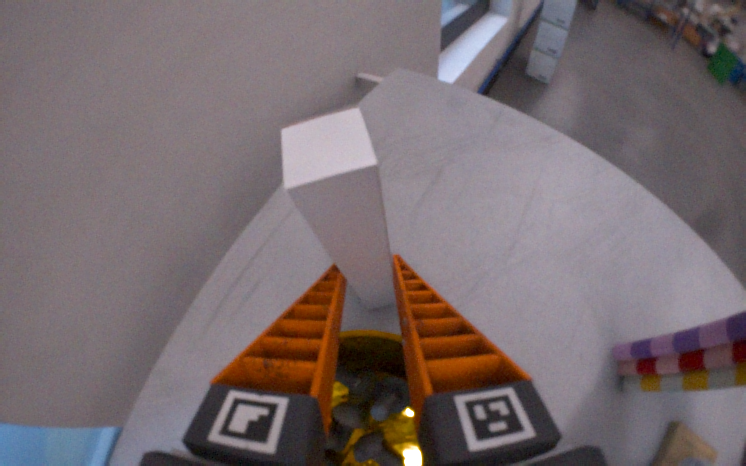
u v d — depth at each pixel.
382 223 0.108
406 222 0.289
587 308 0.227
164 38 0.167
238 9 0.211
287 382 0.083
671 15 1.997
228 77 0.260
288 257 0.289
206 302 0.278
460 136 0.328
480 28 1.087
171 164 0.256
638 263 0.233
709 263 0.205
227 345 0.257
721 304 0.176
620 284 0.229
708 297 0.188
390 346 0.192
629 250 0.242
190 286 0.366
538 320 0.232
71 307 0.186
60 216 0.151
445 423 0.058
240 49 0.249
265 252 0.294
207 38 0.206
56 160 0.129
